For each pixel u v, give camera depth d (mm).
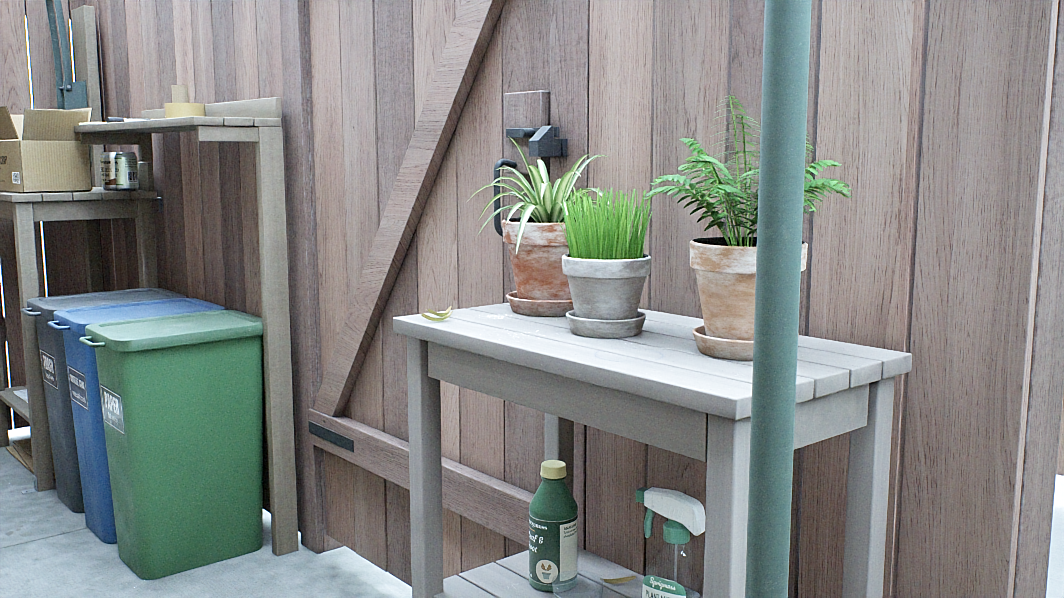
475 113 1821
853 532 1169
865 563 1160
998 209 1076
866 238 1202
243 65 2527
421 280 2019
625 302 1236
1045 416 1115
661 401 1038
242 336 2358
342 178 2232
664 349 1167
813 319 1272
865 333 1216
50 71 3442
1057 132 1050
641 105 1469
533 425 1775
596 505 1635
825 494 1284
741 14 1314
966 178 1100
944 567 1166
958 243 1115
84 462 2586
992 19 1061
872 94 1177
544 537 1443
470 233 1870
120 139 2977
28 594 2250
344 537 2396
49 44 3430
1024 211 1055
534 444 1778
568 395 1154
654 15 1438
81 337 2299
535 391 1201
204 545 2393
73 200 2914
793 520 1329
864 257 1207
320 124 2288
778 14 795
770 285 828
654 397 1014
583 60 1553
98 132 2904
